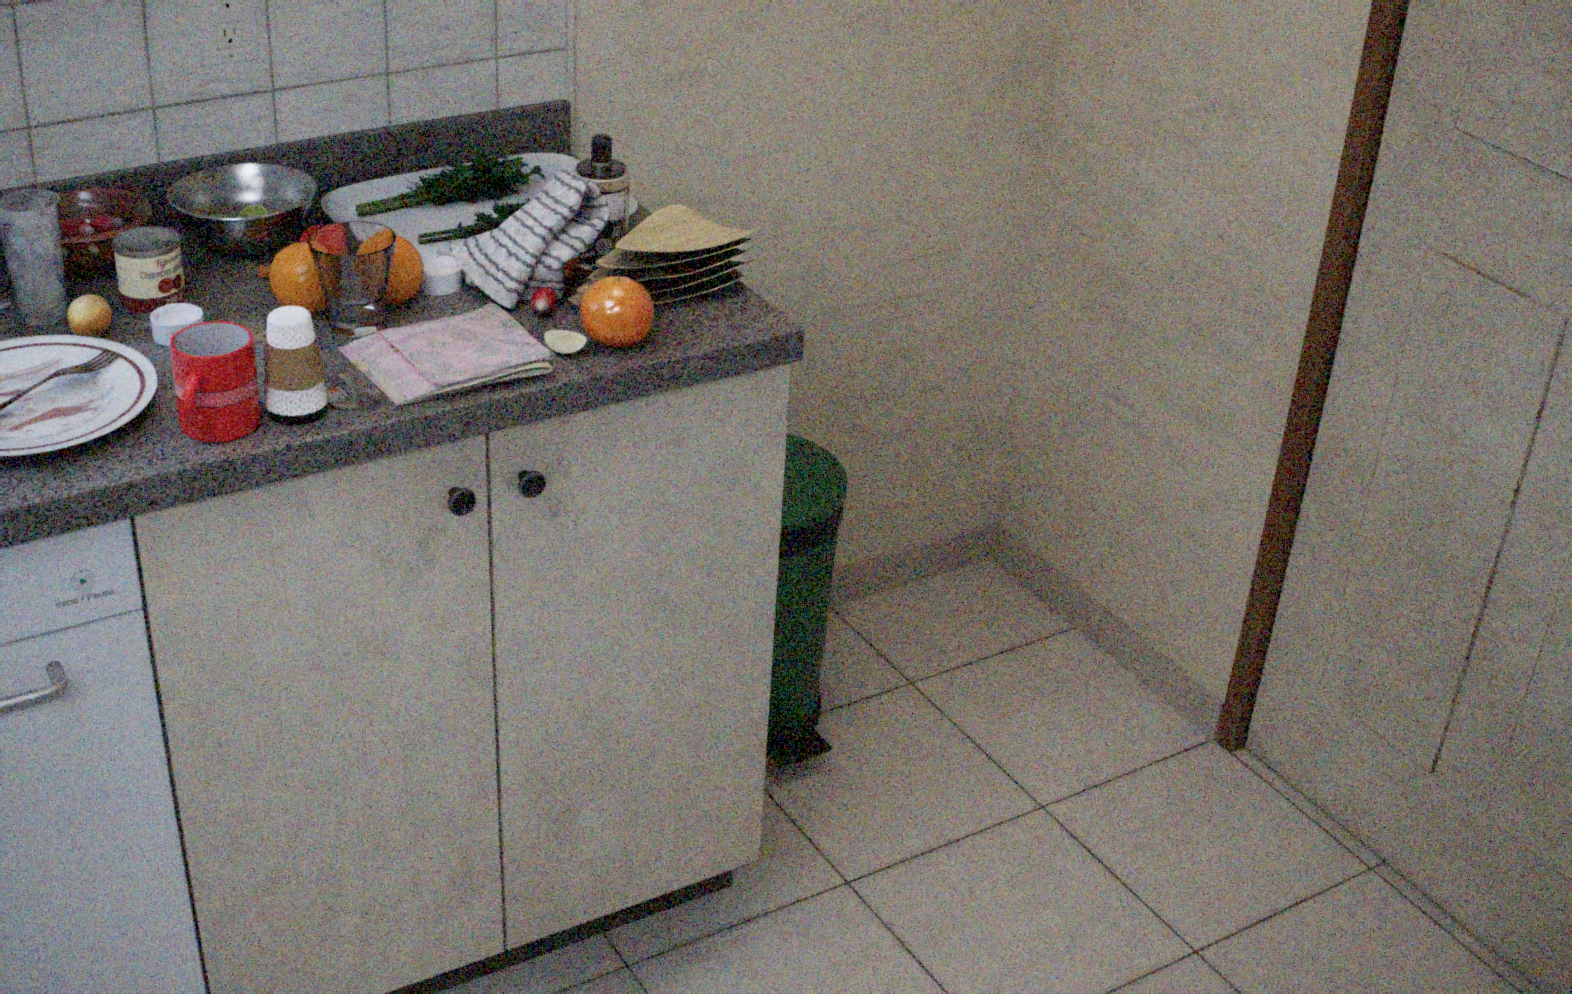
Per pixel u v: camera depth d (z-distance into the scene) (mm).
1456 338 2374
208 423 1796
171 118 2227
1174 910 2623
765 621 2309
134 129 2209
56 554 1755
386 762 2102
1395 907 2643
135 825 1956
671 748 2330
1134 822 2783
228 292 2102
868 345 2999
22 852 1896
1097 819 2786
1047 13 2863
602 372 1977
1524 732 2420
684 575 2203
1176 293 2807
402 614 2015
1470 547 2434
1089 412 3058
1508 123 2221
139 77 2182
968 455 3241
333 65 2304
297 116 2311
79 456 1778
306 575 1927
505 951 2451
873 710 2990
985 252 3035
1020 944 2553
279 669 1965
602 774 2289
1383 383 2512
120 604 1818
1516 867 2491
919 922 2582
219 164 2270
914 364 3071
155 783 1944
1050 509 3214
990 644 3161
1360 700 2679
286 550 1900
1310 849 2746
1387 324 2481
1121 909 2620
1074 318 3035
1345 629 2674
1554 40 2133
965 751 2911
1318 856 2733
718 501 2175
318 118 2327
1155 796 2837
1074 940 2564
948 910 2605
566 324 2071
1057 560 3230
